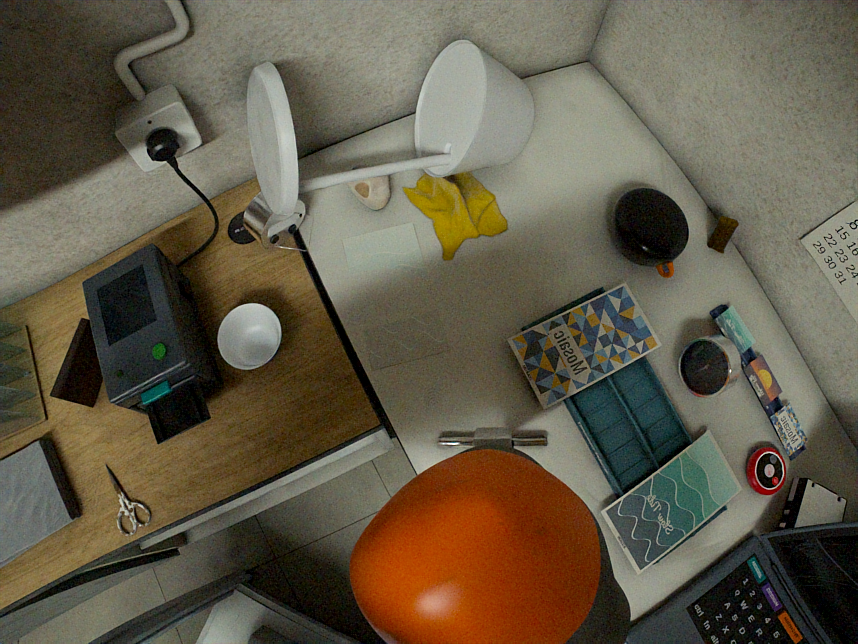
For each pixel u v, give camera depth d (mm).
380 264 683
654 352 665
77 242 610
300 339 643
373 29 575
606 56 793
